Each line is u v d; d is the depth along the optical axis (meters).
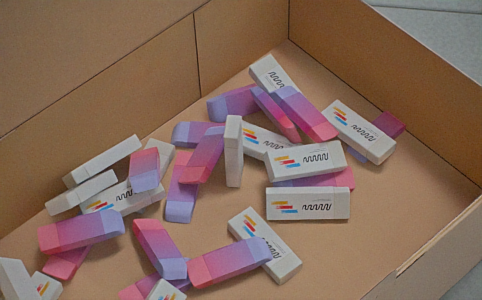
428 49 0.692
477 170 0.729
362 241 0.715
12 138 0.664
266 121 0.782
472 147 0.718
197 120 0.785
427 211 0.728
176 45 0.731
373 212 0.729
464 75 0.677
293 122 0.754
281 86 0.765
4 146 0.663
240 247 0.694
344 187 0.720
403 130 0.771
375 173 0.749
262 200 0.738
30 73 0.640
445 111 0.718
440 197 0.735
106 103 0.715
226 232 0.723
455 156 0.741
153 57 0.720
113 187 0.723
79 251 0.707
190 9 0.716
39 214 0.737
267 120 0.783
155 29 0.702
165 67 0.738
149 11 0.685
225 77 0.802
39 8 0.610
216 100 0.767
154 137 0.776
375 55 0.747
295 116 0.738
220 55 0.777
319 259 0.707
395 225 0.722
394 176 0.747
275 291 0.693
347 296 0.689
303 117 0.735
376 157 0.738
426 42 0.829
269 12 0.788
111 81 0.703
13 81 0.633
